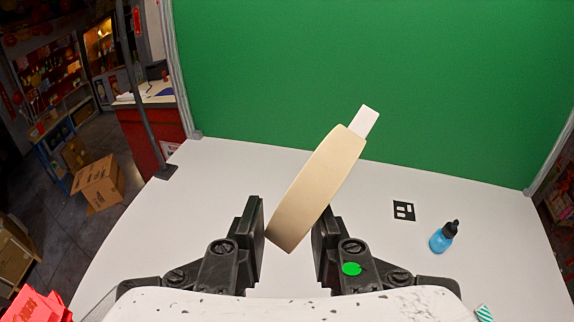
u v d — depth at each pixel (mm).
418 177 560
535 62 230
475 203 470
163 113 849
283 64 502
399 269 66
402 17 346
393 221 456
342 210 488
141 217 465
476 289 290
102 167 1450
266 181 561
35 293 97
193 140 712
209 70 557
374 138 569
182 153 659
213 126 690
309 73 502
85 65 2672
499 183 505
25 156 2275
